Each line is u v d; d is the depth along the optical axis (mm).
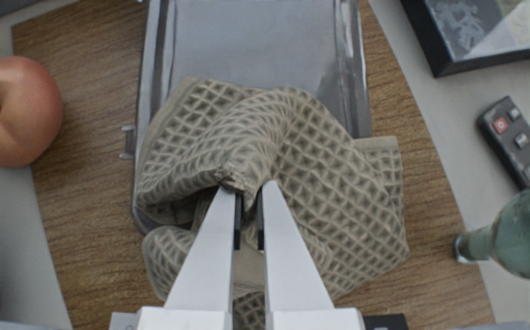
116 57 353
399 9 391
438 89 375
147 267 238
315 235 263
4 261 309
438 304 331
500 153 356
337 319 94
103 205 325
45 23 355
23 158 284
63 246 315
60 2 363
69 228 319
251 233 170
